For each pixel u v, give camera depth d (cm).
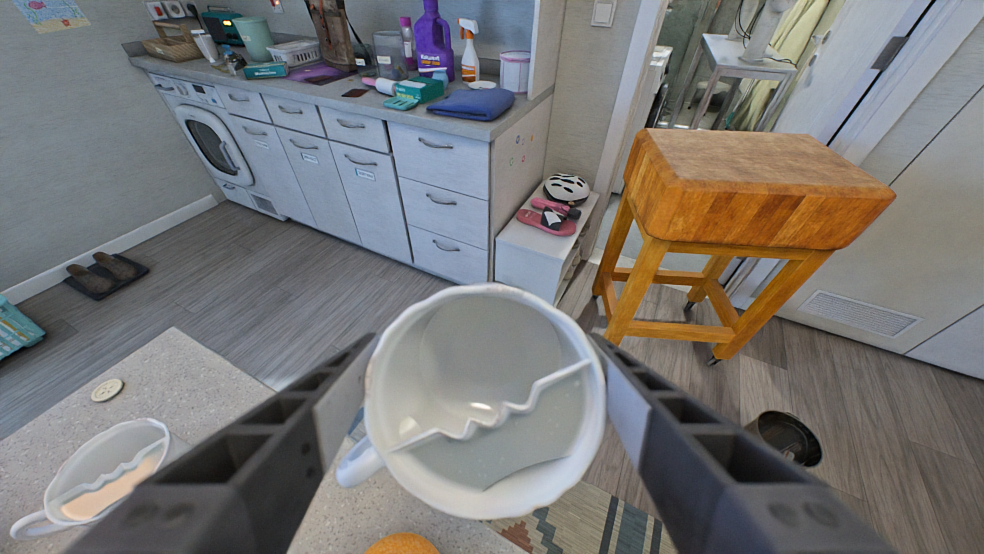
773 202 90.7
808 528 5.5
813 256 104.6
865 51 118.6
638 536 107.3
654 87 203.1
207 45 174.5
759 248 104.7
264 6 197.8
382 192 158.2
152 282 189.3
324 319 170.6
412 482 12.9
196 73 163.8
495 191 130.6
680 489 7.7
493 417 18.9
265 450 7.2
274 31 205.9
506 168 132.7
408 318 12.3
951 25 93.1
